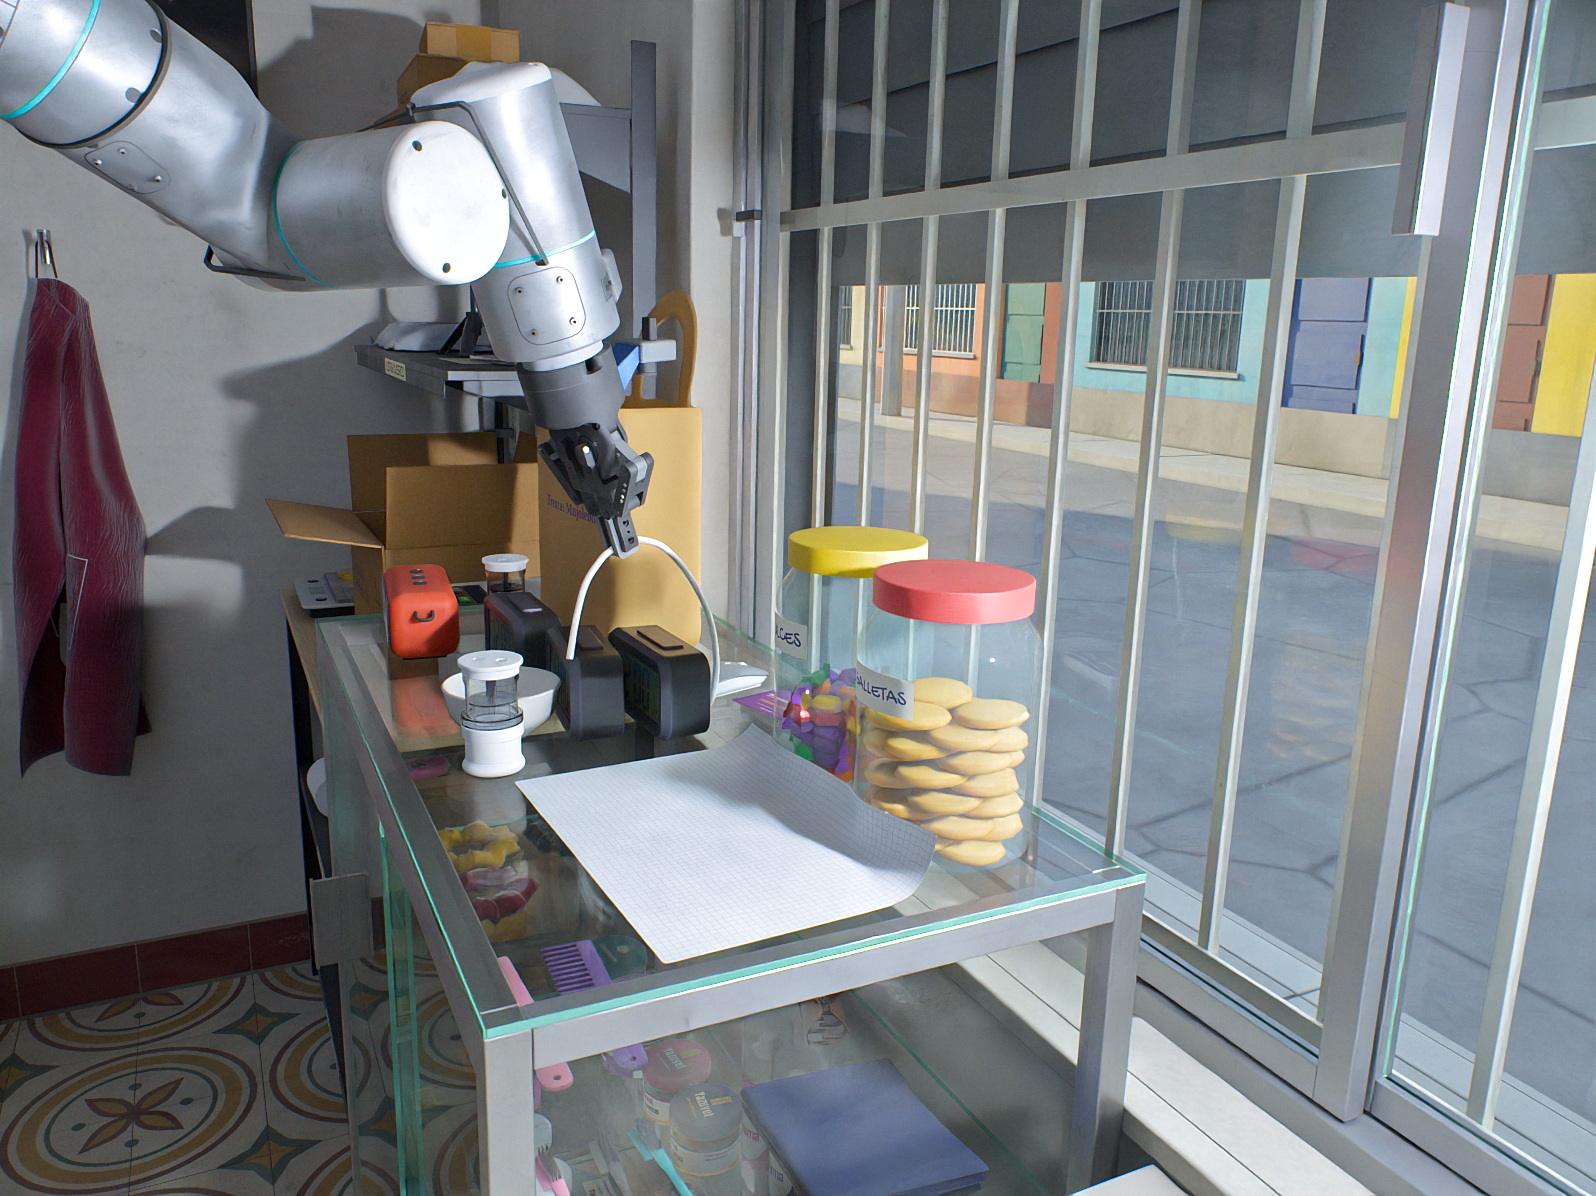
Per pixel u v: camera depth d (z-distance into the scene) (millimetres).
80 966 2297
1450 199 671
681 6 1476
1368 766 748
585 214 861
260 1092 2078
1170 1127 819
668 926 714
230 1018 2290
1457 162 665
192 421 2191
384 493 2028
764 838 837
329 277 807
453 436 2070
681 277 1547
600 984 1153
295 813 2423
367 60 2194
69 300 2021
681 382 1301
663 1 1528
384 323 2302
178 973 2381
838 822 851
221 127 728
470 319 1851
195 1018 2287
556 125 826
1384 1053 789
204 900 2380
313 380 2267
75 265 2061
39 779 2204
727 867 792
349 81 2188
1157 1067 884
